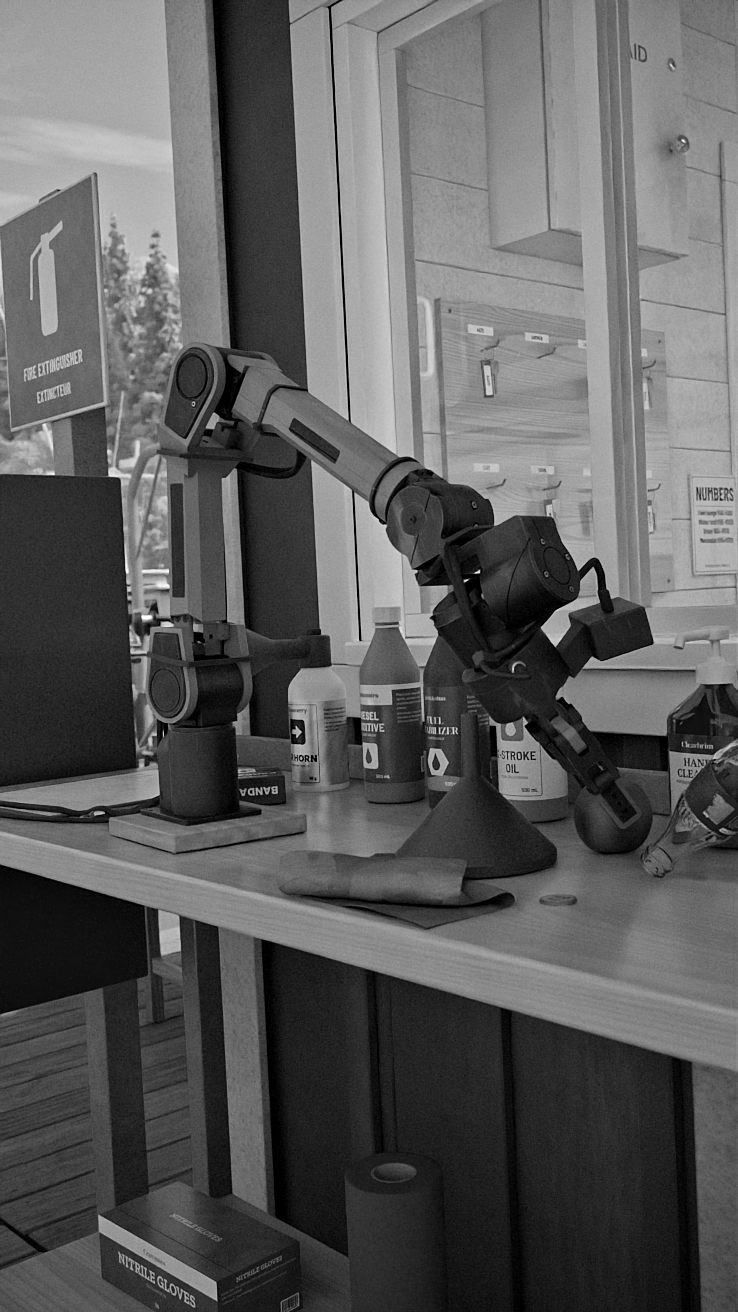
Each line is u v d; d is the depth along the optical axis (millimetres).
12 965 1705
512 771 1226
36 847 1256
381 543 1709
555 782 1224
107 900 1796
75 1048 3412
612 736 1441
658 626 1388
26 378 1991
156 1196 1644
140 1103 1990
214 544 1222
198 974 1786
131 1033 1980
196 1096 1805
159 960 3551
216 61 1907
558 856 1068
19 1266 1645
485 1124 1605
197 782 1214
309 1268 1607
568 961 768
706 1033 681
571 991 750
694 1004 686
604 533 1435
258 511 1912
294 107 1738
